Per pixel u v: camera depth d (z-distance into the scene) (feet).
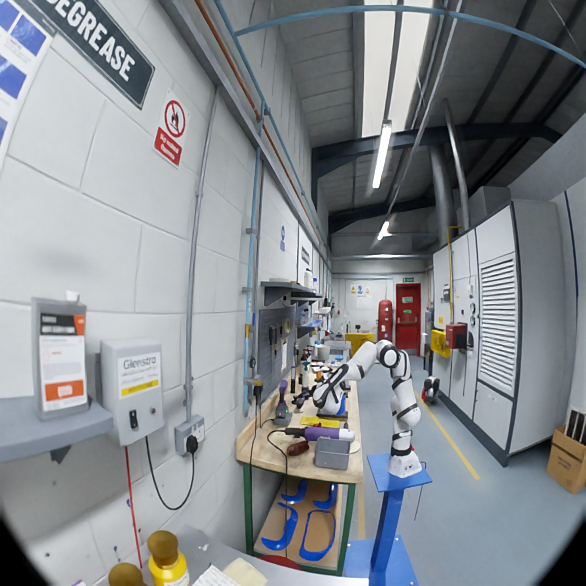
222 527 2.646
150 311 2.004
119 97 1.517
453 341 9.130
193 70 2.549
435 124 13.525
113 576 0.543
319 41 8.430
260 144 4.626
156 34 1.810
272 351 5.557
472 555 2.063
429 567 2.329
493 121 12.367
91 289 1.347
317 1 6.762
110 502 1.056
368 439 8.572
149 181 2.006
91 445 1.079
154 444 1.777
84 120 1.202
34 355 0.668
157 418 1.629
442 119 12.981
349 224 26.674
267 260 5.512
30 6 0.465
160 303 2.155
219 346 3.293
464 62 8.543
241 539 3.164
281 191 6.648
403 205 25.361
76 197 1.209
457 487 4.430
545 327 4.660
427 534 3.252
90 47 1.096
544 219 5.220
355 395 6.283
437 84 5.997
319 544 3.224
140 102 1.768
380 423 9.857
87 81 1.157
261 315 4.896
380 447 7.830
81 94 1.128
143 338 1.794
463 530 2.864
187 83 2.465
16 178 0.699
